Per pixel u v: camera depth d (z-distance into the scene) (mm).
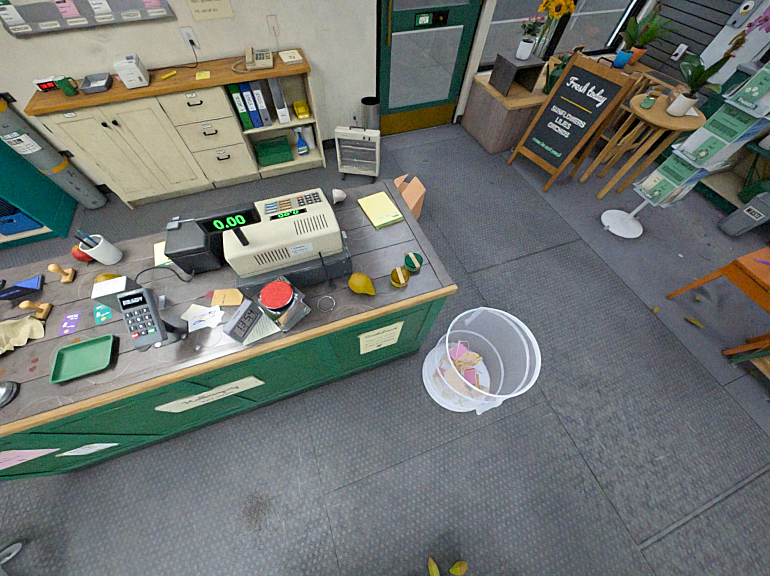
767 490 1415
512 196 2591
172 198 2554
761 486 1424
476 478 1449
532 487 1429
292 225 836
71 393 790
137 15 1717
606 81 1998
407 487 1427
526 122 2729
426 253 1068
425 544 1310
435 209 2491
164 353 855
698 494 1408
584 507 1385
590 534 1330
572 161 2621
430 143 3031
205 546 1298
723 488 1421
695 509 1375
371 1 2073
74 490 1403
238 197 2564
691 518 1360
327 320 918
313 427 1571
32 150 1962
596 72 2024
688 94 1917
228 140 2248
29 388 796
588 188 2671
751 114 1473
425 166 2817
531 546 1307
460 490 1422
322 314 929
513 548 1303
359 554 1290
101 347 860
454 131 3171
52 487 1408
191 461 1478
